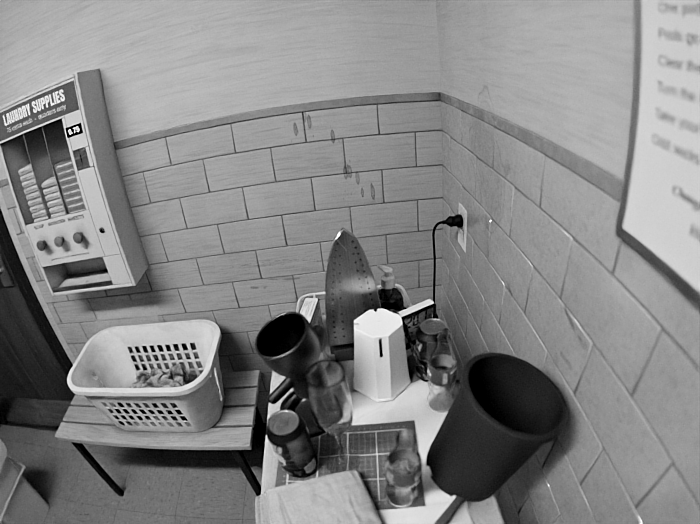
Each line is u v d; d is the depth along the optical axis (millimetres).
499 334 826
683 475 265
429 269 1313
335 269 753
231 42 919
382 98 1029
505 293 773
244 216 1170
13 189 905
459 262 1095
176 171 1078
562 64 438
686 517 246
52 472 1417
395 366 719
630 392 373
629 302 376
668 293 308
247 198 1143
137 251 1143
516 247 697
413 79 1014
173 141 1033
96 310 1290
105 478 1289
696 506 236
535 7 458
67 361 1398
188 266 1236
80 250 1033
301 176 1126
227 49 928
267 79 983
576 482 486
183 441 1156
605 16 320
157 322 1336
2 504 953
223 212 1157
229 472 1521
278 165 1103
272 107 1023
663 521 279
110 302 1278
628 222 356
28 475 1371
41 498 1209
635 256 359
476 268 948
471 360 532
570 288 513
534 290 635
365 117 1056
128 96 951
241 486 1460
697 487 241
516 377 566
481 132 784
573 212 483
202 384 1056
